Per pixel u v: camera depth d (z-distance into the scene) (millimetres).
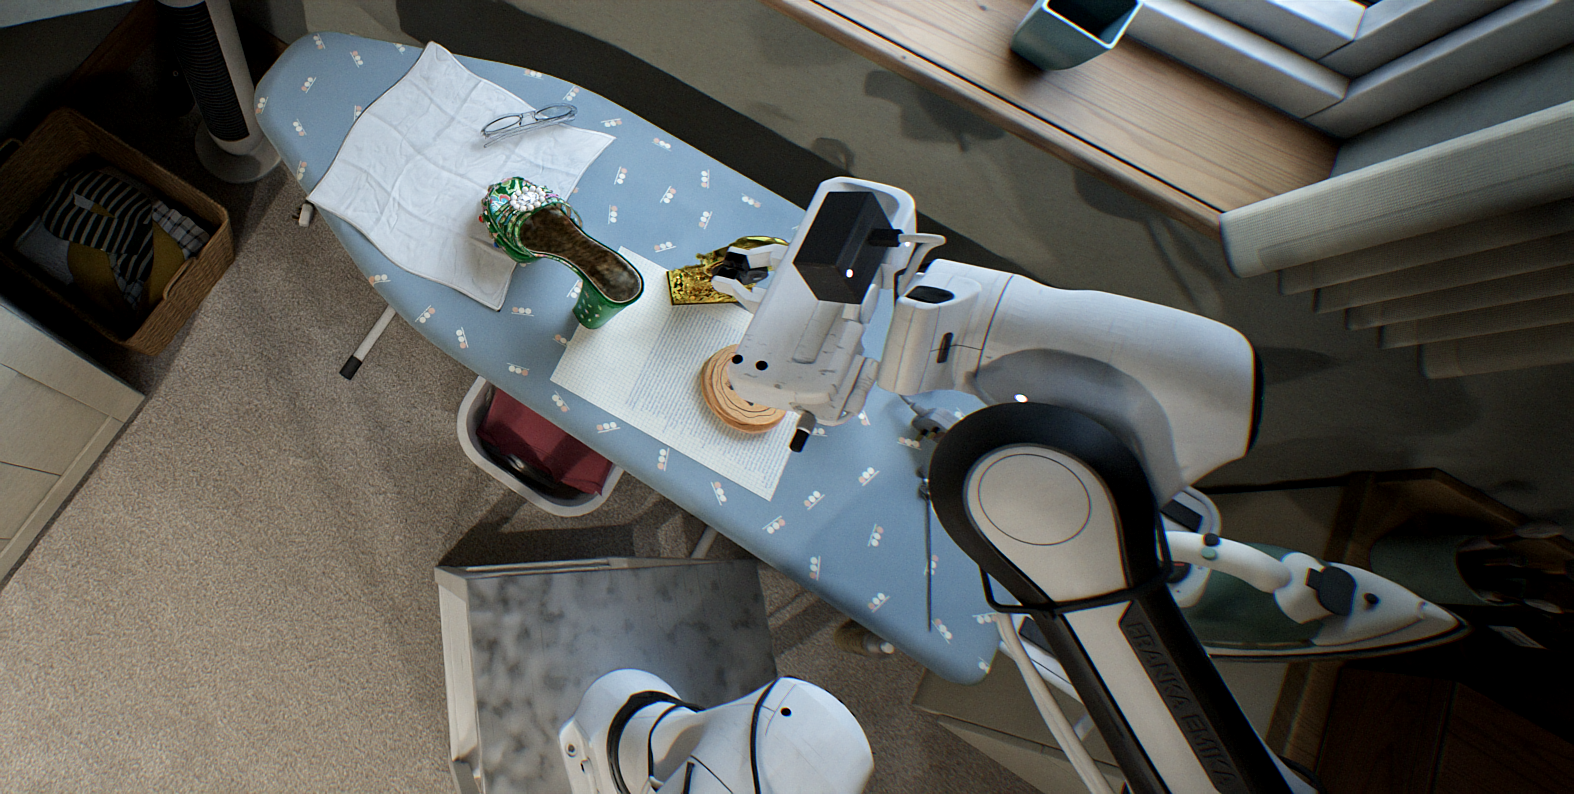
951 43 1056
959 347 560
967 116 1086
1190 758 426
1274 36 997
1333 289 925
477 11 1527
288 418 1952
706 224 1141
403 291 1112
